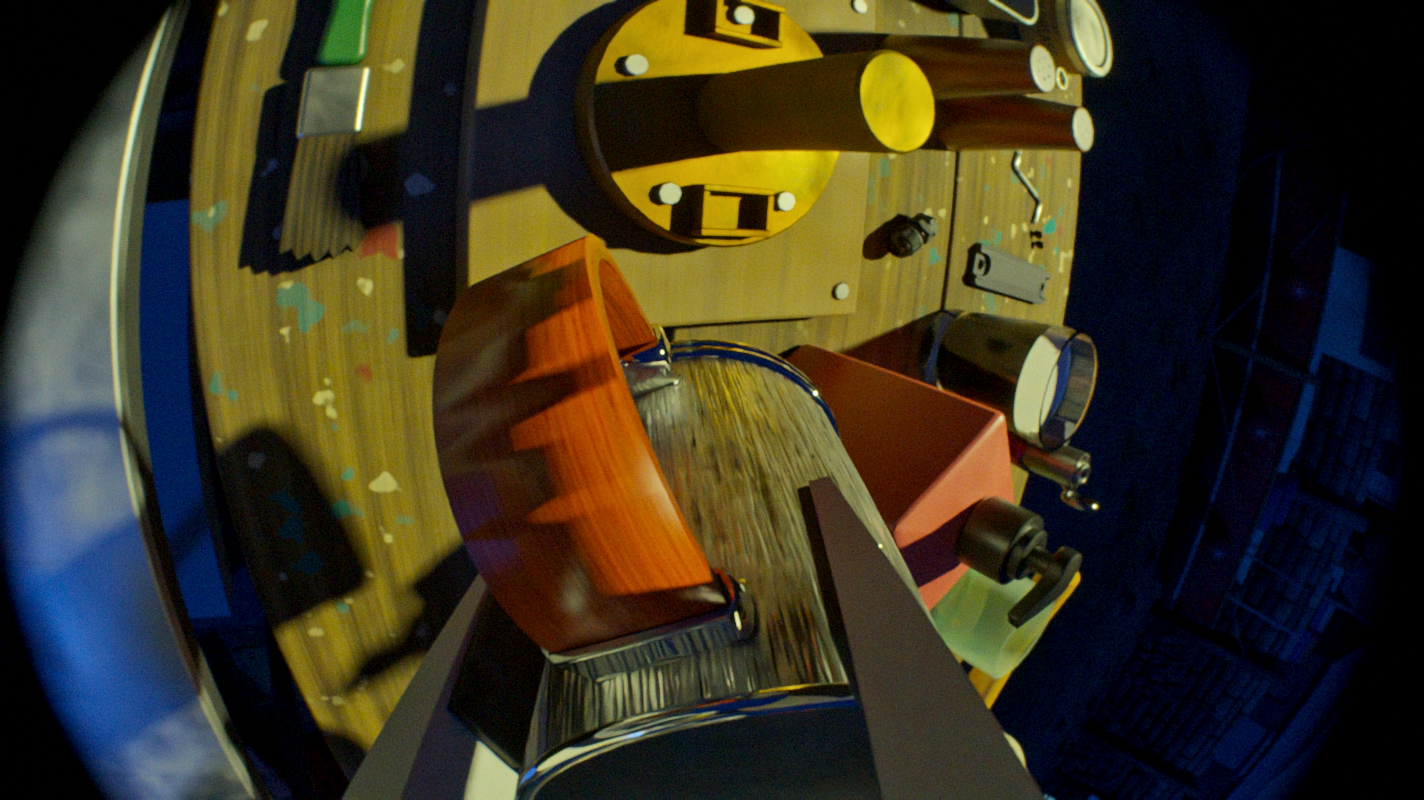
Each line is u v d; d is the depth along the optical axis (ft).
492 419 0.240
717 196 0.793
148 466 0.624
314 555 0.773
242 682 3.163
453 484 0.238
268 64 0.492
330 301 0.674
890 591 0.222
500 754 0.268
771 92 0.604
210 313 0.583
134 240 0.499
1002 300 1.450
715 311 0.927
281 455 0.702
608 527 0.234
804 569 0.339
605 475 0.231
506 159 0.674
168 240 1.498
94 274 0.419
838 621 0.226
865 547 0.250
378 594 0.851
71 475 0.464
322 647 0.821
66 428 0.447
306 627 0.796
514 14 0.590
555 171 0.714
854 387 0.977
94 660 0.521
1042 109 0.907
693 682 0.275
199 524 1.912
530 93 0.652
